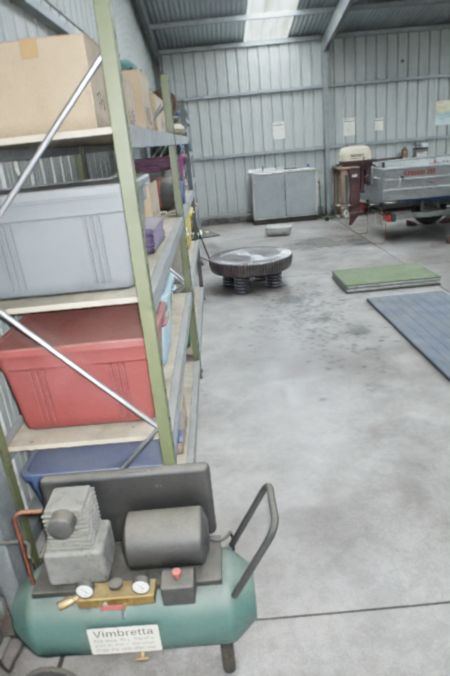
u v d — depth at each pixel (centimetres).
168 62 913.2
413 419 285.8
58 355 160.2
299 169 923.8
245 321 464.1
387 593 180.6
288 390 332.1
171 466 153.5
